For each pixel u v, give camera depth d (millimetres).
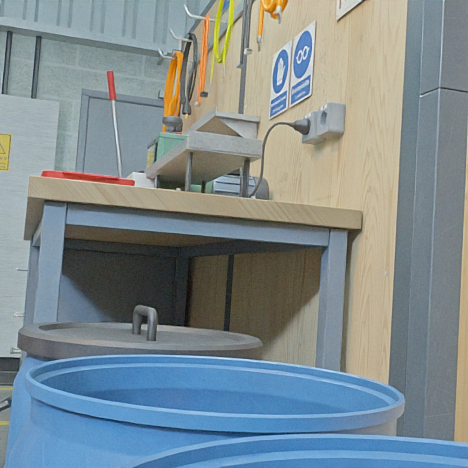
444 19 931
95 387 733
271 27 2058
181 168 1528
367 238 1373
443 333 908
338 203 1514
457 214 923
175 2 5436
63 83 5027
